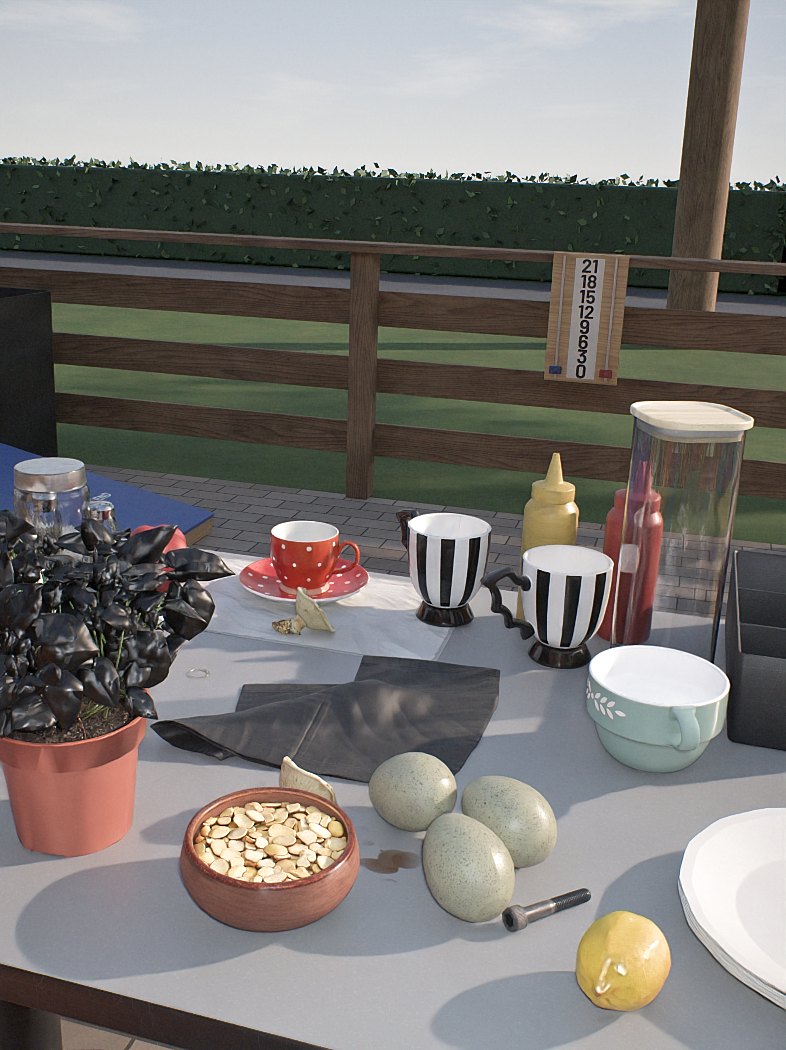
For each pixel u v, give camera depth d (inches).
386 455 168.06
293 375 168.55
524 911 27.91
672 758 34.85
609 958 24.62
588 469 159.58
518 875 30.31
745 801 34.42
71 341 178.00
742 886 29.48
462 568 45.55
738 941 26.78
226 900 26.47
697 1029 24.97
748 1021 25.27
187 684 40.95
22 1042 47.01
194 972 26.18
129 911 28.26
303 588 45.75
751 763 36.74
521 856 29.61
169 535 29.87
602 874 30.49
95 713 29.39
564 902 28.68
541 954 27.23
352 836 28.32
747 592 44.06
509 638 46.17
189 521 143.94
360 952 27.07
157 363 174.68
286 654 43.84
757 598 44.01
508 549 147.02
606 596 42.61
